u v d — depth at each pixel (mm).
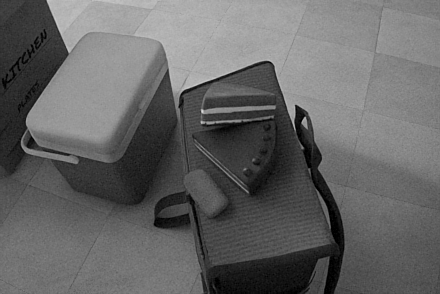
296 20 1684
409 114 1369
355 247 1112
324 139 1331
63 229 1196
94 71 1094
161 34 1680
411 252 1088
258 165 645
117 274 1108
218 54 1589
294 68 1523
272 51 1582
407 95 1419
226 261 616
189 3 1793
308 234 607
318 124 1367
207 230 655
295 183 666
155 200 1239
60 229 1196
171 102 1303
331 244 587
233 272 607
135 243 1160
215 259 622
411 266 1065
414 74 1476
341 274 1070
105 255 1142
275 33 1643
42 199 1259
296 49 1582
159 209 1154
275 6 1746
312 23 1669
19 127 1309
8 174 1312
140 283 1090
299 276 719
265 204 660
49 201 1254
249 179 635
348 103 1412
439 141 1297
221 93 678
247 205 667
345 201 1197
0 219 1223
